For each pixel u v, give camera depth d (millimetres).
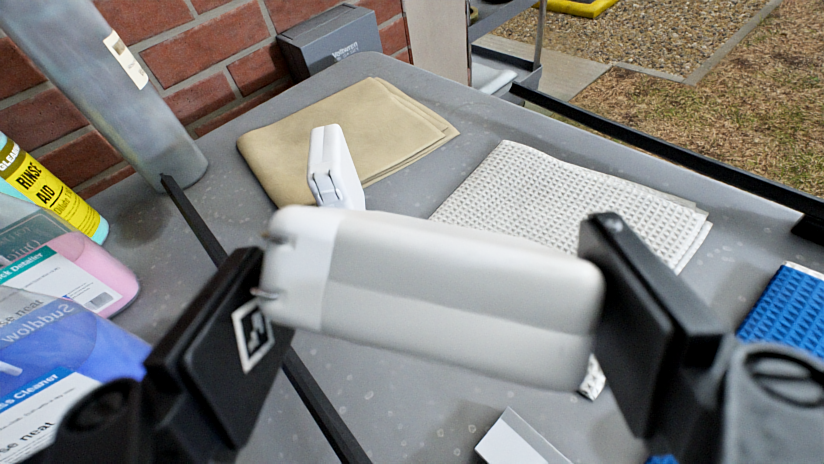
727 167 303
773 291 257
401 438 245
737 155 1303
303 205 389
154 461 63
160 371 65
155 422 63
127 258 401
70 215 386
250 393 84
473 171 392
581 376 73
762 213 307
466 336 74
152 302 356
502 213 346
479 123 449
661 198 325
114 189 491
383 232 78
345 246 78
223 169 478
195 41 628
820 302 245
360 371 279
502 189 365
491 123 445
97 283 321
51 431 235
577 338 71
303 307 80
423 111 481
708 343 54
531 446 224
